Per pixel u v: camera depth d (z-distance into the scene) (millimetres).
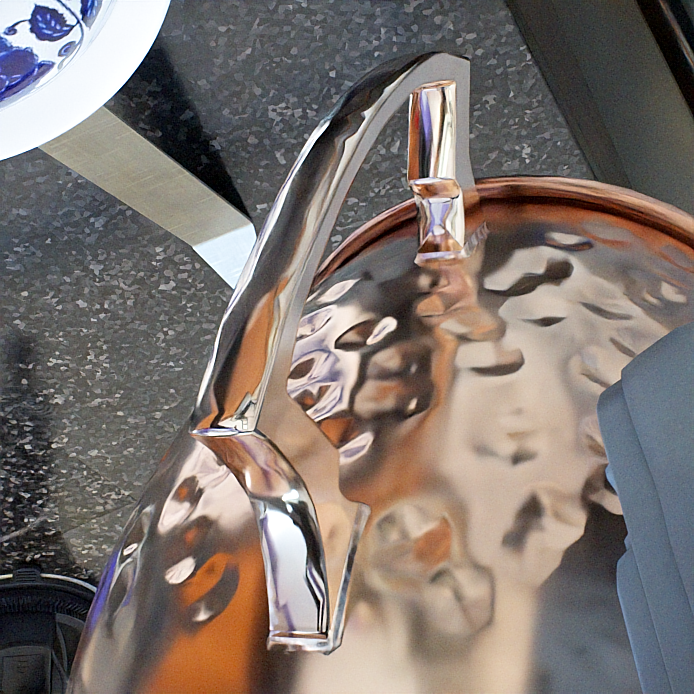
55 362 394
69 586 496
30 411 411
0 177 332
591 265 146
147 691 116
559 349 130
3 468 433
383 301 143
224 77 319
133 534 138
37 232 350
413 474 118
